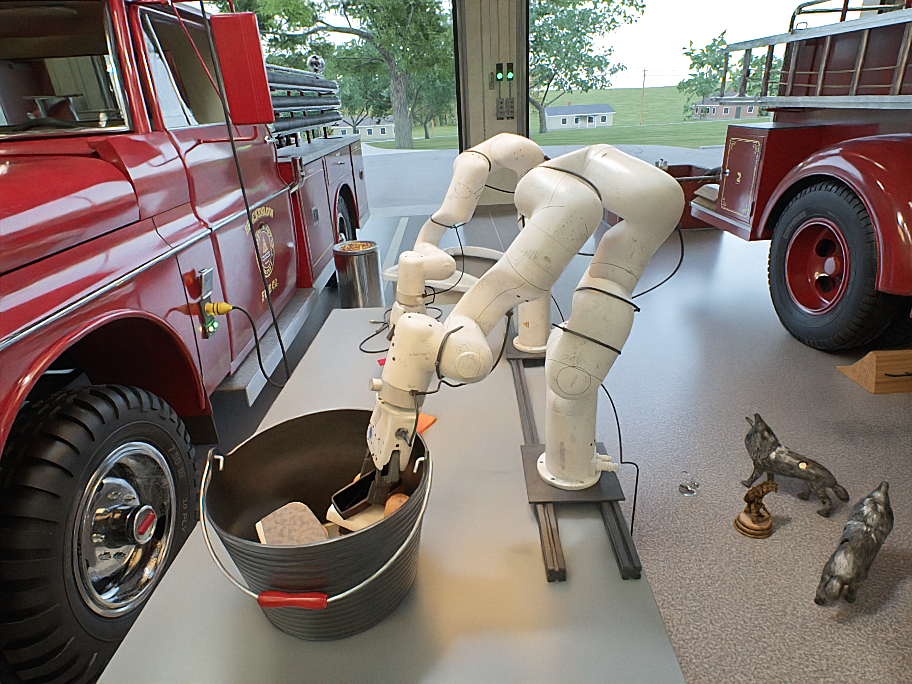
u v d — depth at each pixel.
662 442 2.377
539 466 1.071
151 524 1.535
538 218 0.748
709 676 1.426
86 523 1.319
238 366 2.318
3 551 1.134
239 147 2.385
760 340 3.267
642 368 3.016
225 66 1.914
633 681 0.718
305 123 3.747
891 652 1.460
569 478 1.025
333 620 0.762
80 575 1.299
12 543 1.129
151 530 1.534
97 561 1.417
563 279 4.530
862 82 3.104
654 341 3.330
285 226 2.867
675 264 4.755
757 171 3.586
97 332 1.698
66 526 1.236
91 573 1.404
